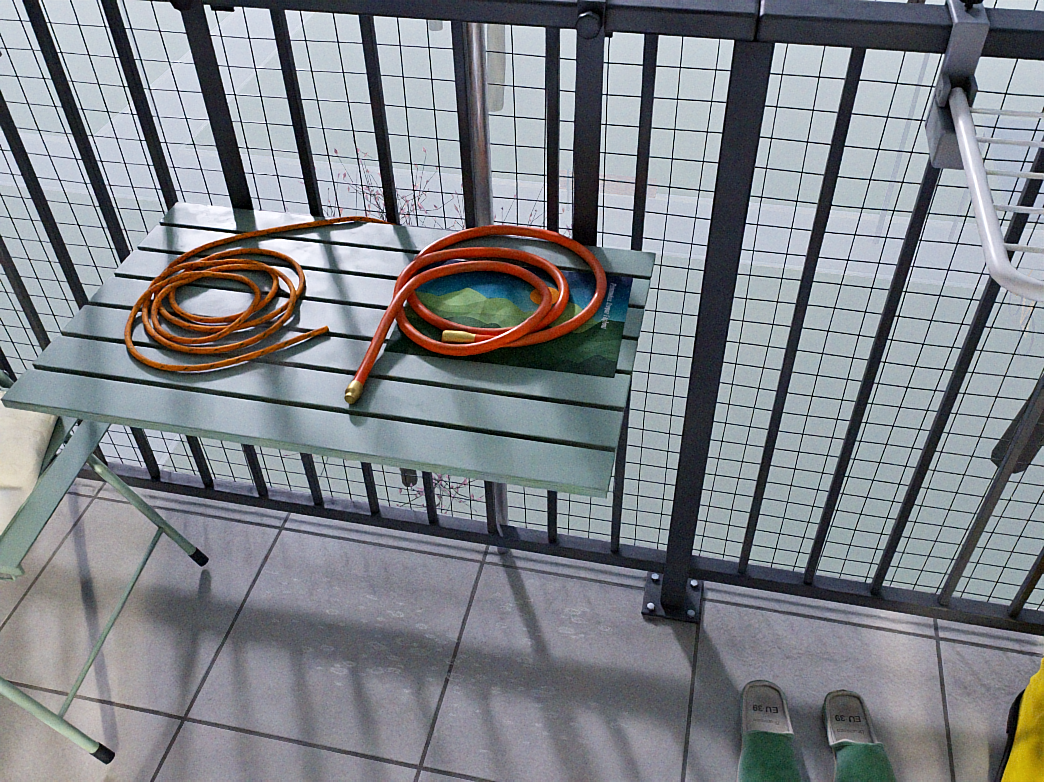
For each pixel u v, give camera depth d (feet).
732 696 5.088
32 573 5.783
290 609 5.552
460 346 3.323
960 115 2.929
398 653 5.323
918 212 3.567
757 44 3.233
